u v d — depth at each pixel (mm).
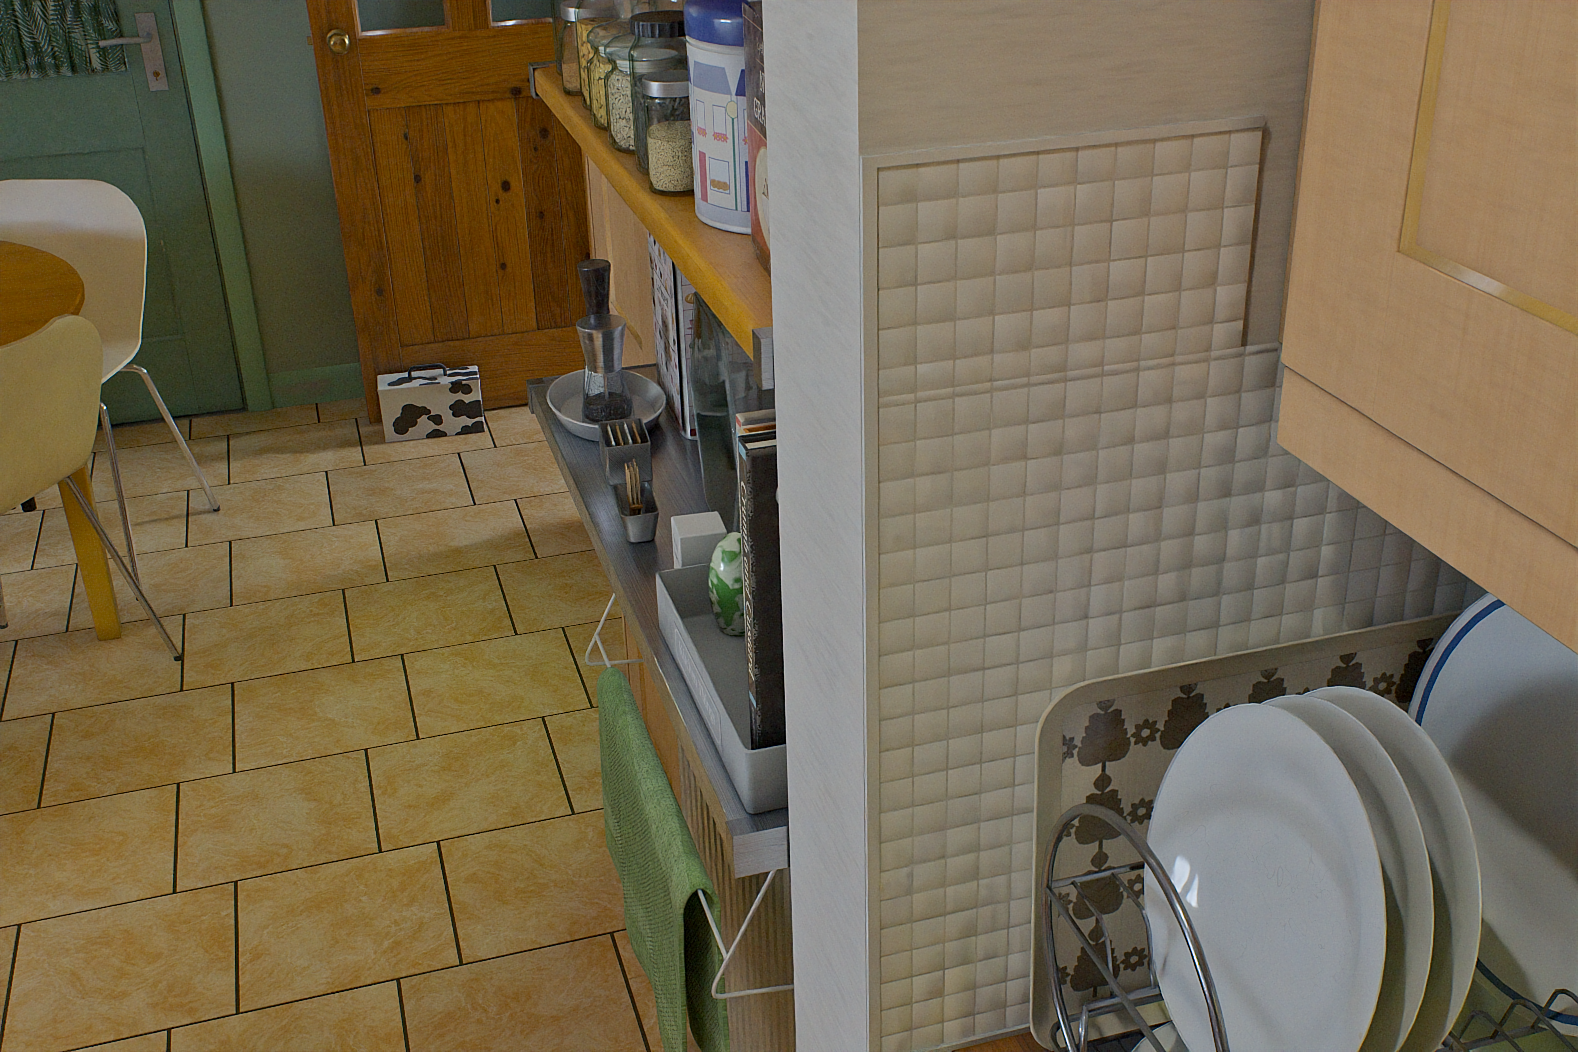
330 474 4285
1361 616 1126
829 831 1170
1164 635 1084
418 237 4385
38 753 3189
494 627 3571
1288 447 988
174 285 4480
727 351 1920
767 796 1307
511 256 4477
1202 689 1105
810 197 985
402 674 3410
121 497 3663
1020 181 921
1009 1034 1190
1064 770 1098
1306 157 922
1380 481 906
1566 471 765
